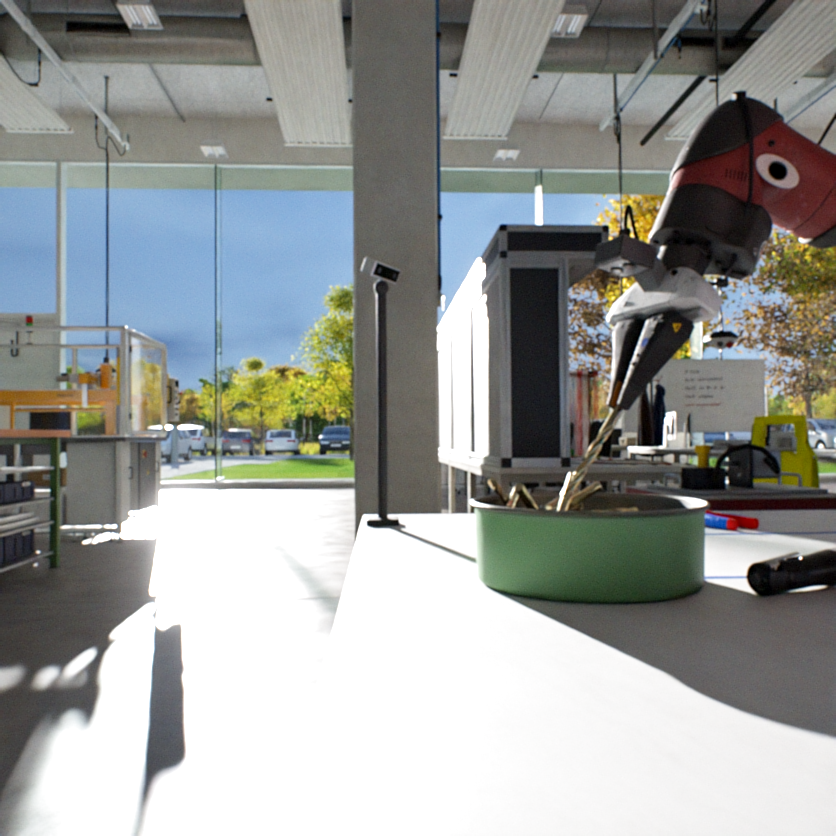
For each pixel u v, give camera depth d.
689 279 0.685
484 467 3.544
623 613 0.661
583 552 0.698
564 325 3.150
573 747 0.376
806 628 0.605
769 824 0.300
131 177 14.626
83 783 1.898
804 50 9.439
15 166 13.997
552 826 0.300
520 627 0.615
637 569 0.696
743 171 0.723
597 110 13.233
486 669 0.504
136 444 6.994
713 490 1.972
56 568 5.108
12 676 2.767
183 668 2.849
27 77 11.883
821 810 0.311
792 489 1.989
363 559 0.968
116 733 2.221
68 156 13.259
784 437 6.035
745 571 0.863
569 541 0.701
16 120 11.674
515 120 13.625
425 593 0.753
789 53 9.456
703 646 0.556
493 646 0.560
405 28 3.971
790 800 0.320
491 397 3.485
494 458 3.312
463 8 10.062
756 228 0.706
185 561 5.364
